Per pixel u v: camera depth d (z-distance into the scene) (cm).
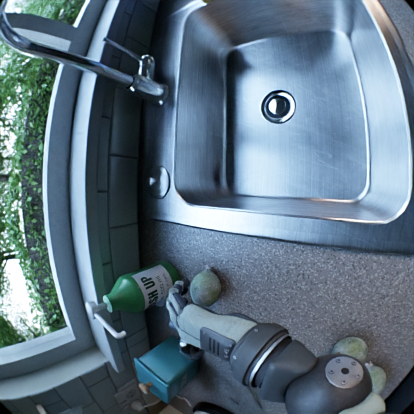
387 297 16.1
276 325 14.0
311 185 36.5
